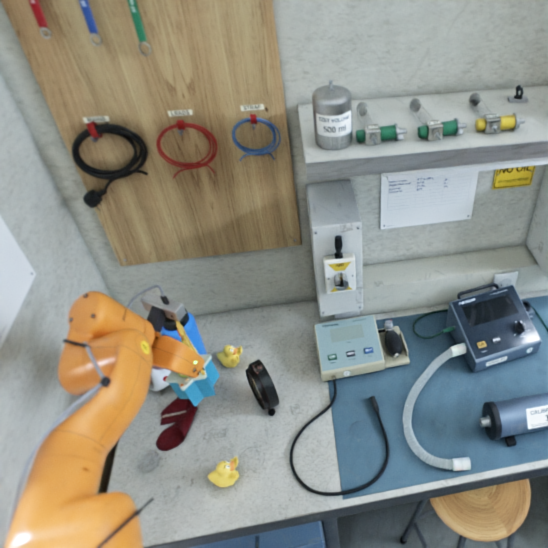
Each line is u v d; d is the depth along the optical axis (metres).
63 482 0.583
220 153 1.161
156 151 1.128
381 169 0.955
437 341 1.431
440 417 1.249
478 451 1.183
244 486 1.118
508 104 1.141
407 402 1.280
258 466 1.153
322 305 1.310
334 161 0.924
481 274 1.485
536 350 1.387
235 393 1.299
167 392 1.299
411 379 1.333
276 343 1.423
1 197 0.932
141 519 1.064
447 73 1.158
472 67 1.160
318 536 1.186
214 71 1.039
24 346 0.951
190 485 1.119
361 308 1.347
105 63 0.989
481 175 1.370
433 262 1.511
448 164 0.978
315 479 1.132
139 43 0.951
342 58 1.088
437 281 1.467
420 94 1.179
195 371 0.896
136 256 1.303
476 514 1.334
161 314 0.894
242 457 1.169
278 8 0.999
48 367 1.027
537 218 1.472
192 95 1.062
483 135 1.028
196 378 0.994
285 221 1.323
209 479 1.130
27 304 0.977
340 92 0.928
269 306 1.531
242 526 1.055
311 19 1.024
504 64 1.171
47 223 1.089
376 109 1.116
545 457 1.173
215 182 1.208
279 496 1.103
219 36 0.997
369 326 1.376
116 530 0.554
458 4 1.062
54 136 1.077
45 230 1.077
